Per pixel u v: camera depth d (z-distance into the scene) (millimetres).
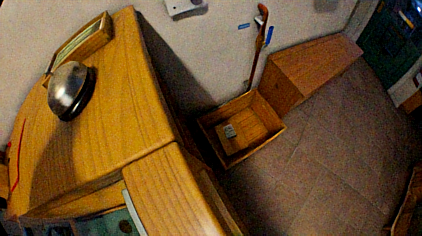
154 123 117
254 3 439
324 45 820
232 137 941
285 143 998
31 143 112
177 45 469
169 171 100
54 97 93
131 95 130
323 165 897
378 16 726
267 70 860
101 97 133
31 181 83
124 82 138
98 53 172
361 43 1293
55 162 101
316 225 702
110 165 102
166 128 115
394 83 930
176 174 99
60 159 103
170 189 95
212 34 499
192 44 498
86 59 172
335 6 591
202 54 566
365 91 1147
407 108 882
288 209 797
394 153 769
